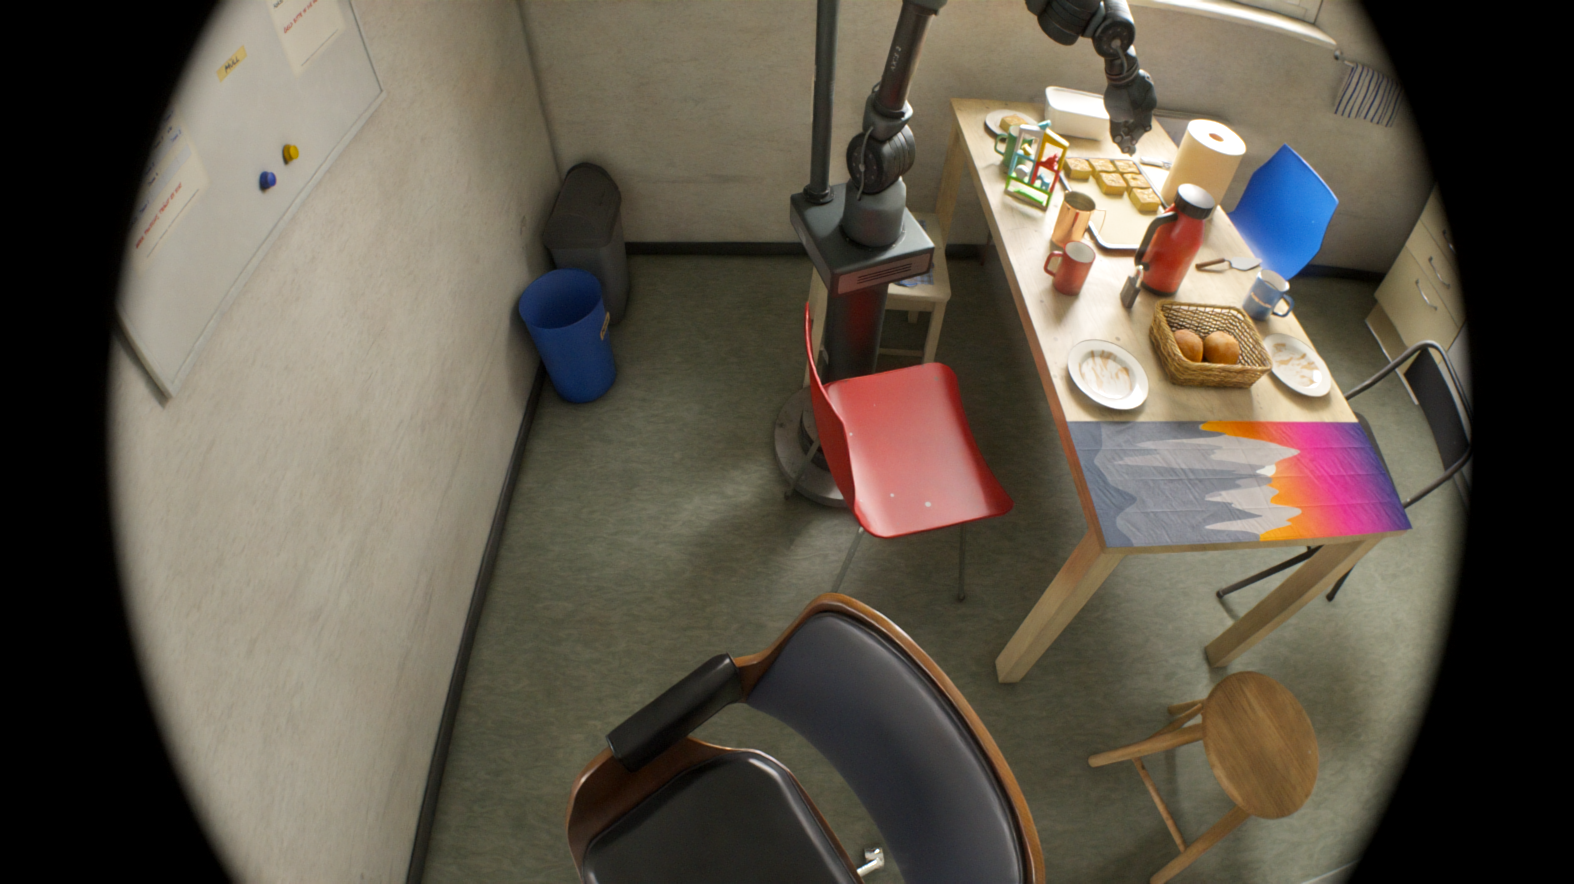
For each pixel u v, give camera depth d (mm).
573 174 2258
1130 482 1174
